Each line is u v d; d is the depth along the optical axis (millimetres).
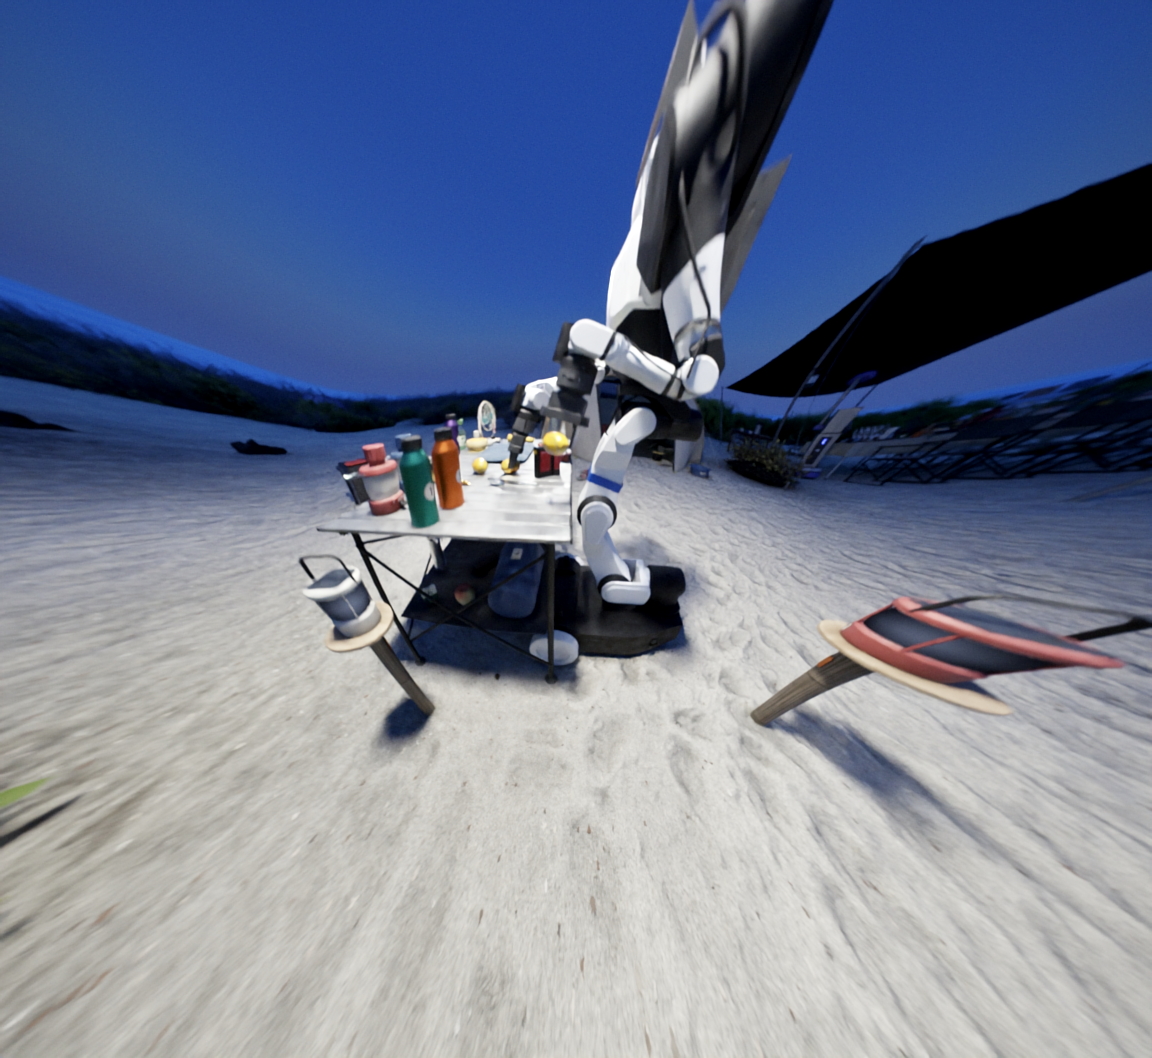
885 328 4515
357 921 531
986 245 3883
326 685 835
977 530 2393
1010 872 692
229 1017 516
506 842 559
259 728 762
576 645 956
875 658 512
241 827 633
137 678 937
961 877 662
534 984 487
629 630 994
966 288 4258
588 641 999
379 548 1666
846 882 604
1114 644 1330
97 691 922
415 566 1524
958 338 5153
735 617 1245
